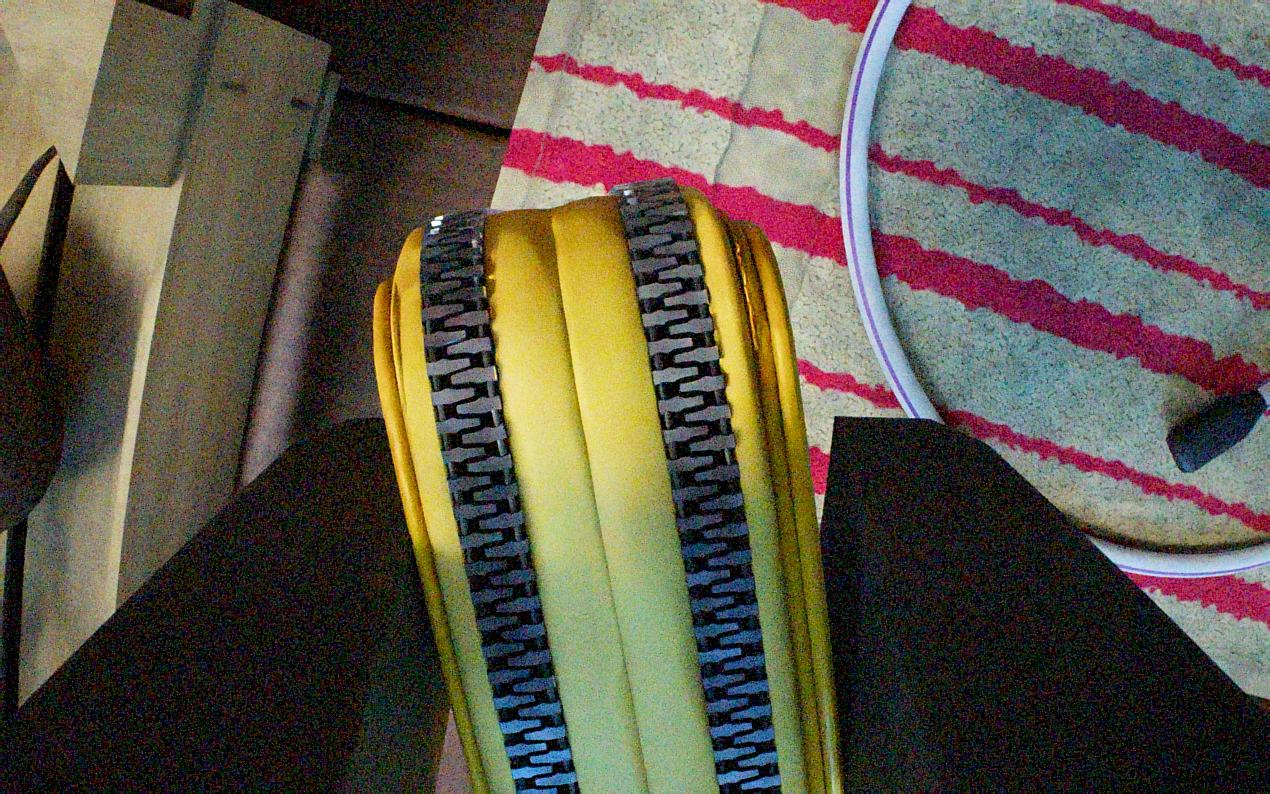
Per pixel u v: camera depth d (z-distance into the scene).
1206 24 0.235
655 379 0.081
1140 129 0.242
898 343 0.253
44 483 0.251
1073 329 0.254
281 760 0.065
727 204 0.256
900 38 0.244
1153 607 0.077
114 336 0.268
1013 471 0.094
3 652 0.295
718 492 0.083
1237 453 0.256
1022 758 0.065
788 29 0.246
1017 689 0.070
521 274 0.084
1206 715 0.067
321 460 0.095
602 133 0.255
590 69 0.252
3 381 0.230
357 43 0.257
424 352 0.082
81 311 0.268
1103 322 0.253
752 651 0.085
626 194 0.091
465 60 0.256
